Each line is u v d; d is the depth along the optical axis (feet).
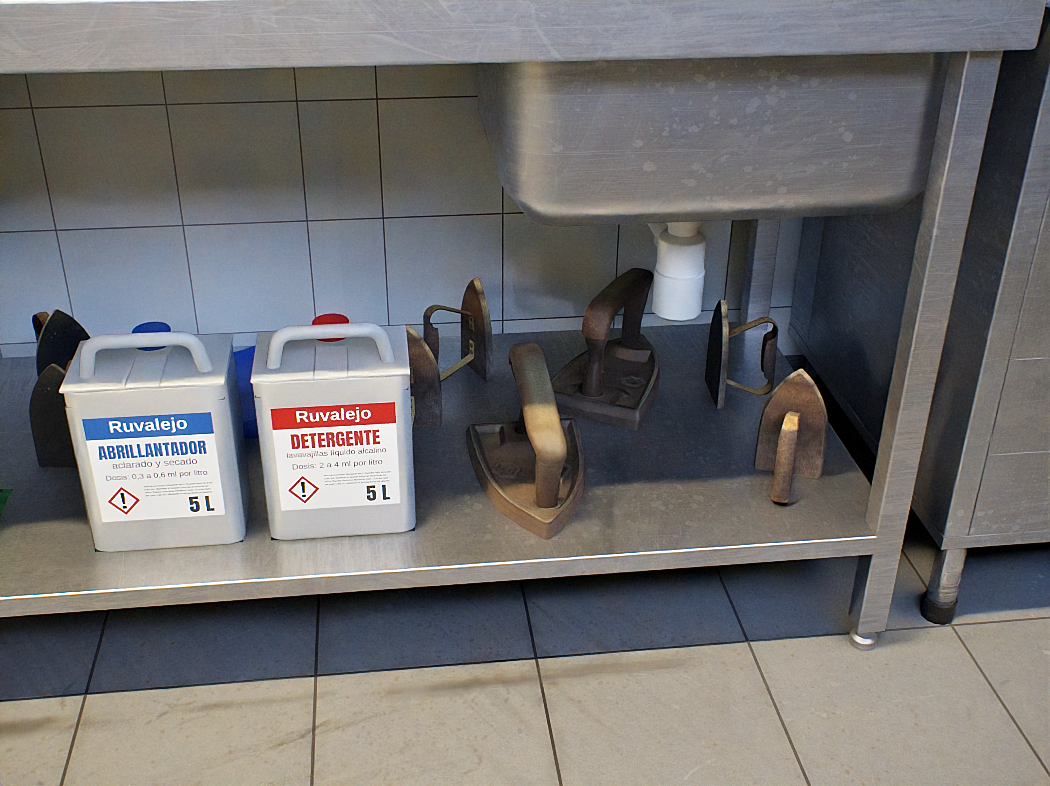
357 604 5.733
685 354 6.590
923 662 5.415
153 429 4.733
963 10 3.953
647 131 4.297
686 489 5.446
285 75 6.104
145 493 4.872
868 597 5.310
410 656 5.421
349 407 4.793
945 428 5.231
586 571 5.041
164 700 5.169
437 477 5.514
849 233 6.181
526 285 6.850
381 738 4.988
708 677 5.319
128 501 4.881
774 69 4.243
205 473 4.861
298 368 4.770
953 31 3.984
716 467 5.607
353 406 4.793
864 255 6.004
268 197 6.407
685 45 3.896
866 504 5.355
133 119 6.118
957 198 4.399
